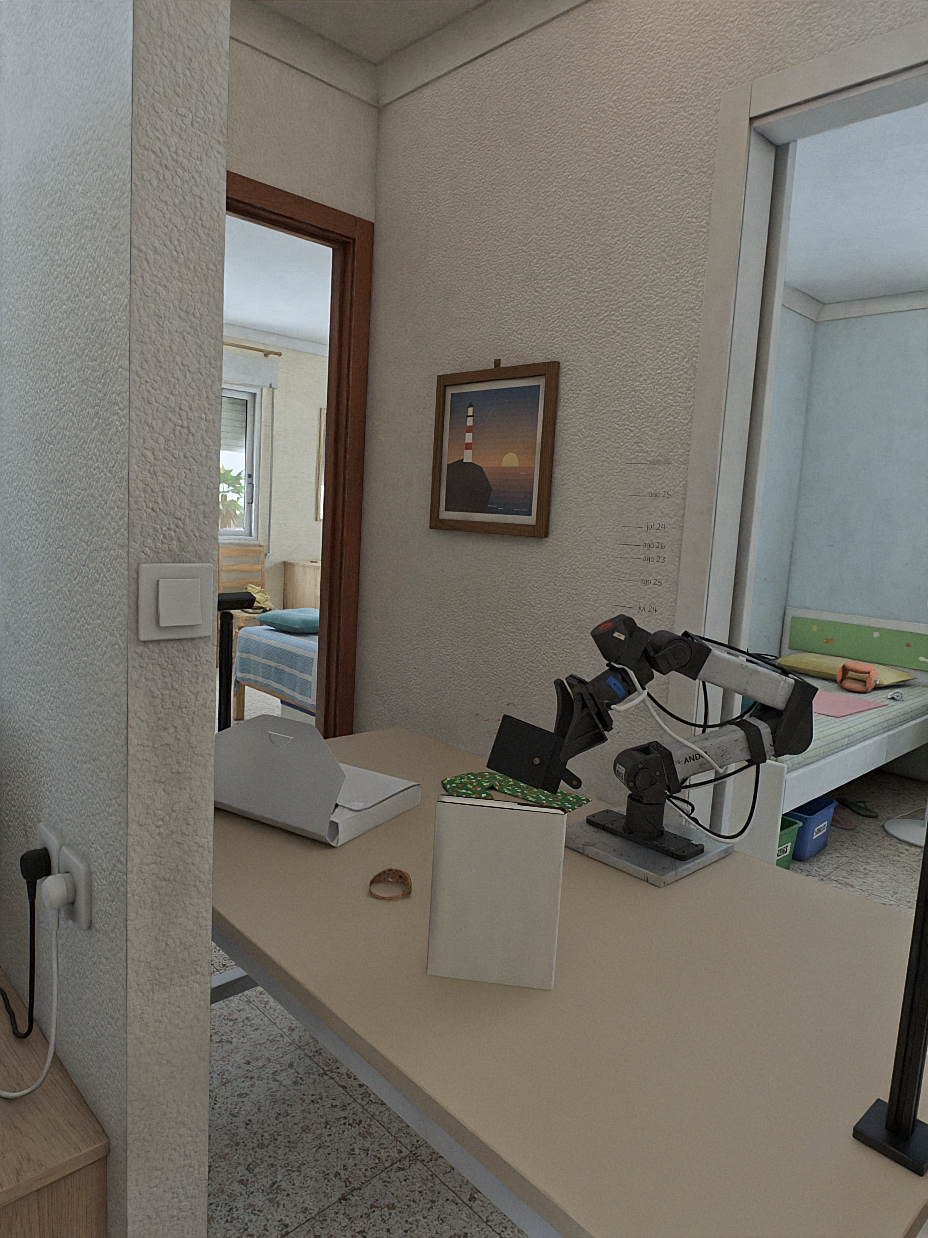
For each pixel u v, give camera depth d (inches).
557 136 74.44
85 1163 36.75
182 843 35.90
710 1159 27.60
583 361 73.48
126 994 35.00
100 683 35.51
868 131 97.14
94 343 34.26
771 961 40.54
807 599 180.76
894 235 130.48
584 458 73.90
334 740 74.47
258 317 215.59
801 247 138.69
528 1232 27.05
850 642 173.10
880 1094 31.25
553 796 62.45
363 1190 58.60
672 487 67.43
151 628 33.32
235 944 42.07
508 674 82.07
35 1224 35.89
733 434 64.87
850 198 117.05
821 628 177.46
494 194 80.47
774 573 178.19
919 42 52.14
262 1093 67.71
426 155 87.44
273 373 239.13
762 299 66.14
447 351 86.44
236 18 79.11
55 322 37.72
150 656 33.79
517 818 36.27
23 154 40.15
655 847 51.68
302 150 86.93
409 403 91.34
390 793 56.41
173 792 35.29
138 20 30.22
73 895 38.07
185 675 34.98
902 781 163.85
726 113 61.97
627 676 51.16
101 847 36.38
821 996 37.70
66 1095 39.96
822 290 162.78
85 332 34.97
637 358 69.32
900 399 164.96
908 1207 25.99
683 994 37.29
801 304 168.74
